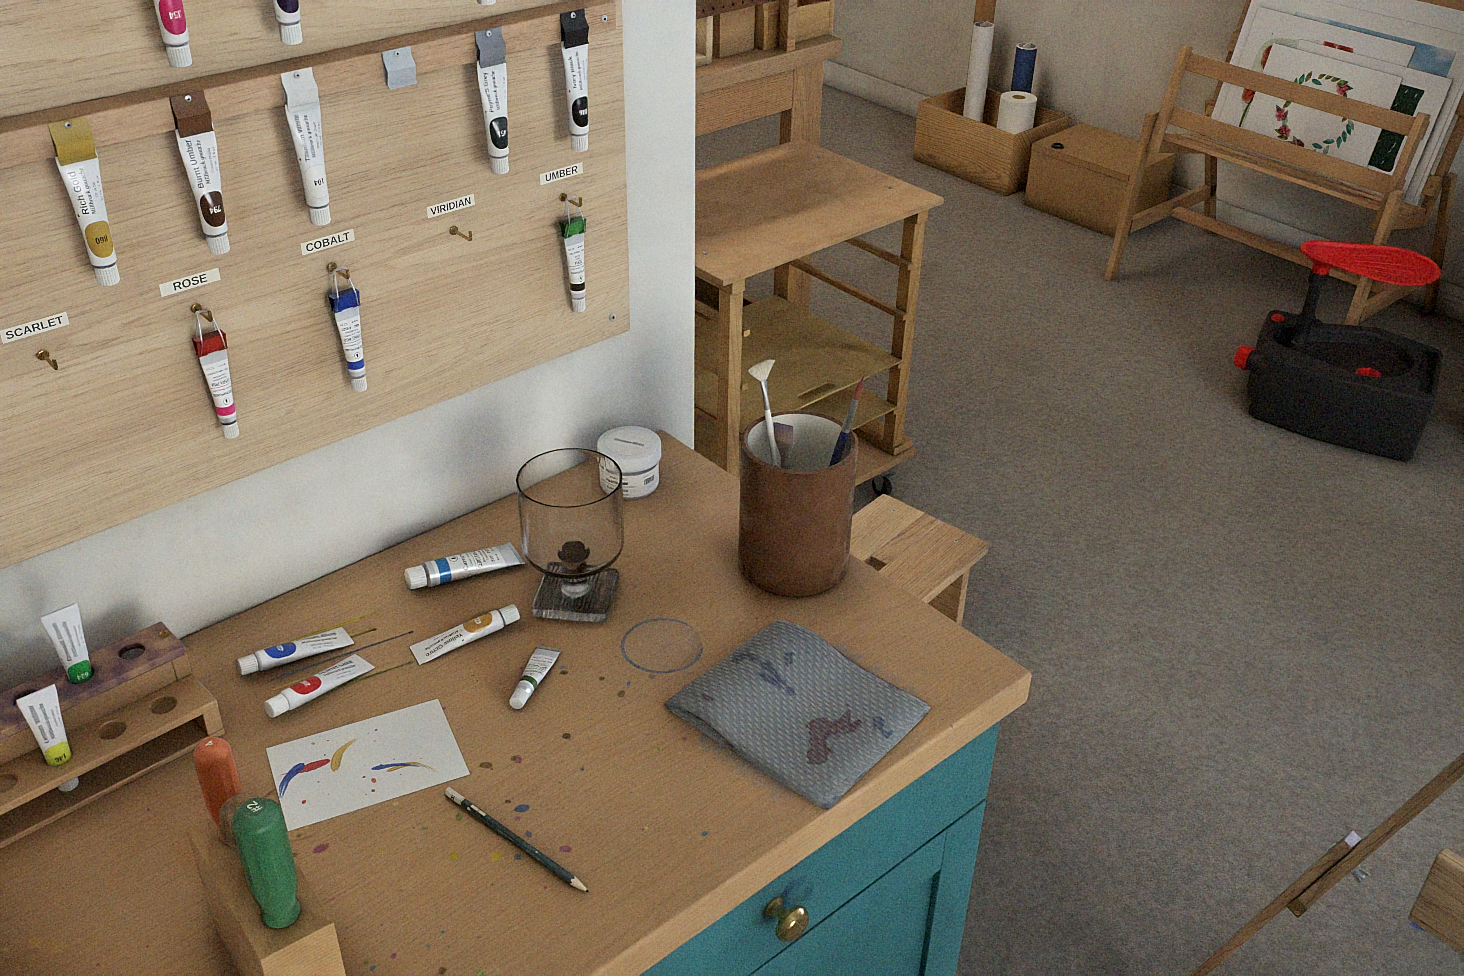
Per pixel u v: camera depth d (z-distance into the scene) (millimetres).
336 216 1205
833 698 1246
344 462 1343
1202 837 2243
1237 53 3747
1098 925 2097
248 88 1072
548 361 1461
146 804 1135
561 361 1474
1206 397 3391
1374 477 3116
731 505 1497
